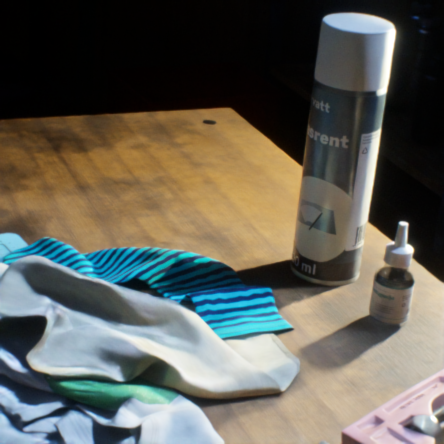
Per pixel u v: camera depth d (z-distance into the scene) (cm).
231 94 437.5
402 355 101.1
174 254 108.9
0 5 397.1
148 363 90.2
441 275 325.4
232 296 104.4
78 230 117.7
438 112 356.8
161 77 422.1
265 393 93.3
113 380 89.7
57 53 411.5
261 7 434.9
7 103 359.9
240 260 114.8
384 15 456.6
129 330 97.6
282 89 452.0
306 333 103.0
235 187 131.2
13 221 118.3
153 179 131.2
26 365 90.6
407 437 85.7
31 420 86.7
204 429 85.9
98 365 91.0
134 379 91.3
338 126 105.5
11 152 134.7
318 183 108.2
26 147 136.5
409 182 385.4
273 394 93.8
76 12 408.3
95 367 90.4
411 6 423.7
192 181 131.7
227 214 124.4
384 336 103.8
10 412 87.4
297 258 112.4
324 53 104.5
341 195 108.0
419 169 342.7
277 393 94.0
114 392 86.9
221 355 95.1
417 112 358.7
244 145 143.3
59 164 132.7
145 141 141.6
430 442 85.0
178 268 109.1
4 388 89.6
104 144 139.5
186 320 97.2
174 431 86.0
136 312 97.9
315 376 96.8
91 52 350.7
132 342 91.3
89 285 99.0
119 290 98.5
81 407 87.3
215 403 91.9
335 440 88.8
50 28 407.0
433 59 352.1
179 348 95.3
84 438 85.1
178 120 149.2
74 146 138.1
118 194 126.6
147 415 86.8
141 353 89.9
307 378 96.4
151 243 116.5
